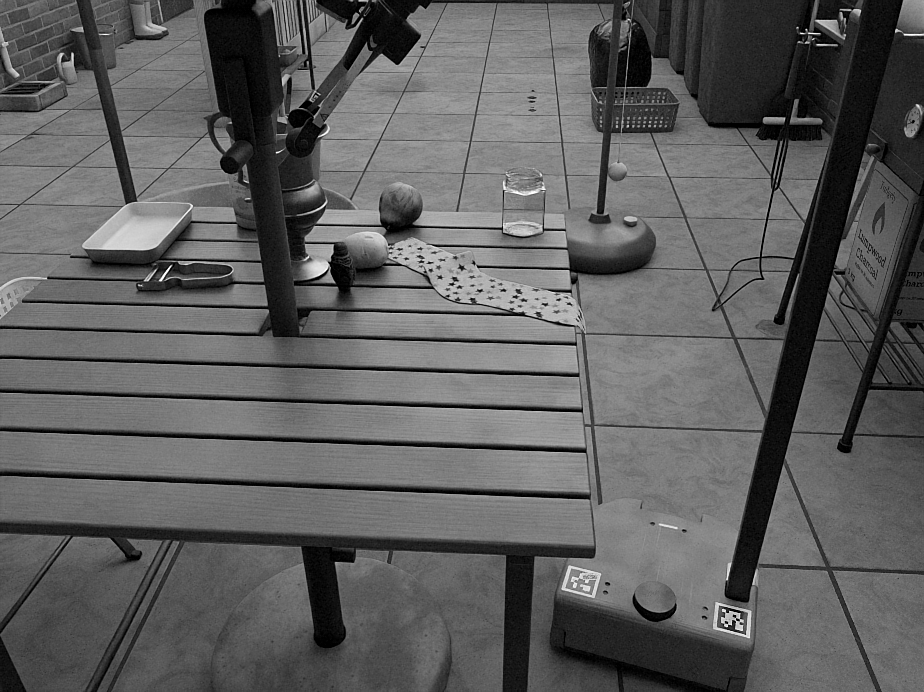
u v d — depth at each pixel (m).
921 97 1.676
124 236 1.355
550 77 5.135
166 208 1.412
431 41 6.057
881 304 2.111
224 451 0.883
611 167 2.807
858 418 1.959
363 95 4.804
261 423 0.925
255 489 0.831
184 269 1.240
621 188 3.514
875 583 1.655
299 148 1.087
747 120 4.186
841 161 1.004
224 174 3.693
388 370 1.025
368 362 1.031
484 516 0.796
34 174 3.709
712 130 4.196
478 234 1.361
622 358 2.373
